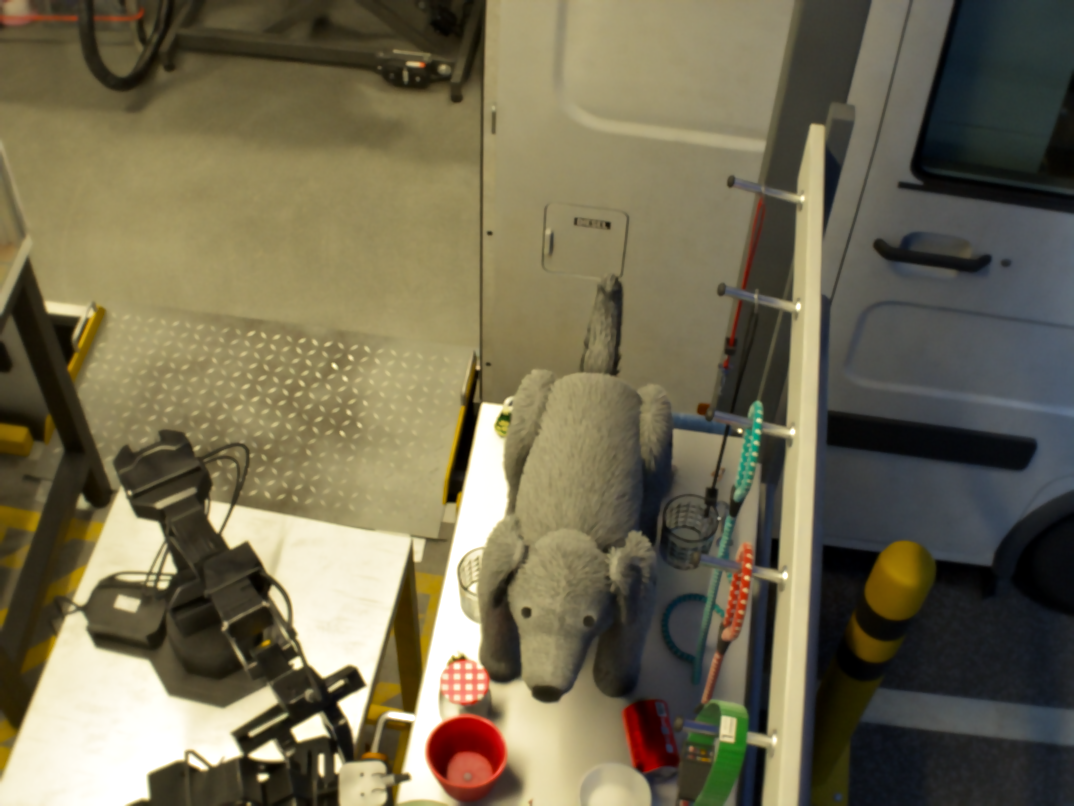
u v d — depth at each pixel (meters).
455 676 1.918
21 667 2.658
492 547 1.786
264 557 2.145
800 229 1.709
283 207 3.696
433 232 3.660
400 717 2.037
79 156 3.791
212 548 1.563
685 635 2.082
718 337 2.919
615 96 2.470
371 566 2.144
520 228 2.746
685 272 2.780
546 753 1.959
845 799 3.319
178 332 3.413
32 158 3.782
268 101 3.951
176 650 1.977
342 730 1.481
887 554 2.598
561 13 2.358
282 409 3.284
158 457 1.715
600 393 1.903
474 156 3.841
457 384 3.350
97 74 3.736
